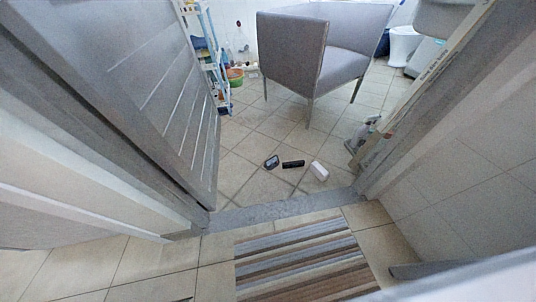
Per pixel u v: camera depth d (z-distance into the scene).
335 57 1.071
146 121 0.425
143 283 0.672
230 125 1.389
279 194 0.918
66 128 0.275
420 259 0.675
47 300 0.650
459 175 0.491
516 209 0.389
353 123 1.321
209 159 0.929
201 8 0.901
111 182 0.375
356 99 1.572
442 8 0.489
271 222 0.814
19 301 0.652
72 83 0.283
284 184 0.962
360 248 0.718
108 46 0.357
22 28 0.222
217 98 1.463
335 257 0.696
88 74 0.290
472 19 0.378
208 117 1.062
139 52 0.461
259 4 1.808
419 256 0.677
